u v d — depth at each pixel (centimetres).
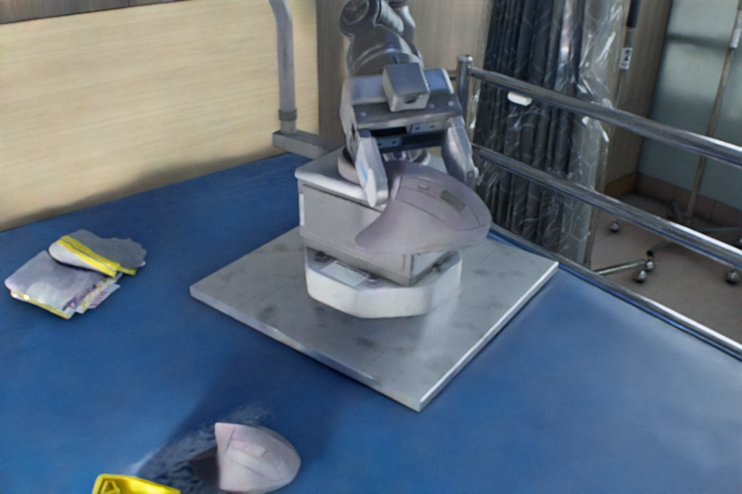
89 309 100.2
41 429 79.9
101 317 98.6
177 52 137.4
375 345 91.7
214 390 86.4
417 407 83.1
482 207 56.8
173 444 78.4
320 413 83.1
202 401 84.7
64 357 90.8
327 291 98.7
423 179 56.9
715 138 278.5
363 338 93.0
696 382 89.3
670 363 92.9
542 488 73.3
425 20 193.2
